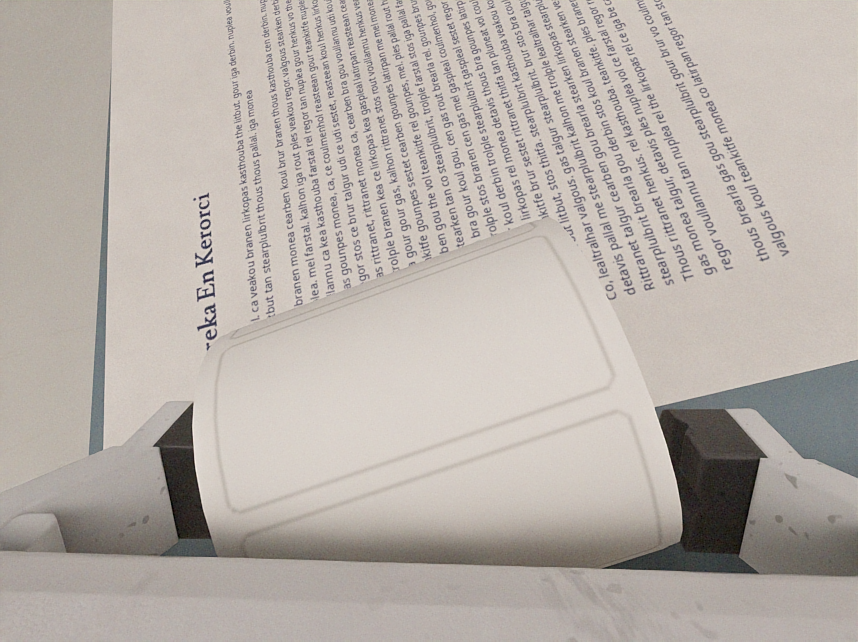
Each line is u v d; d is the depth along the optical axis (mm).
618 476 74
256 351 89
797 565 79
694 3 164
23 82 212
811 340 126
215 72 193
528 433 74
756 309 131
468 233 152
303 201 167
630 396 73
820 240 134
